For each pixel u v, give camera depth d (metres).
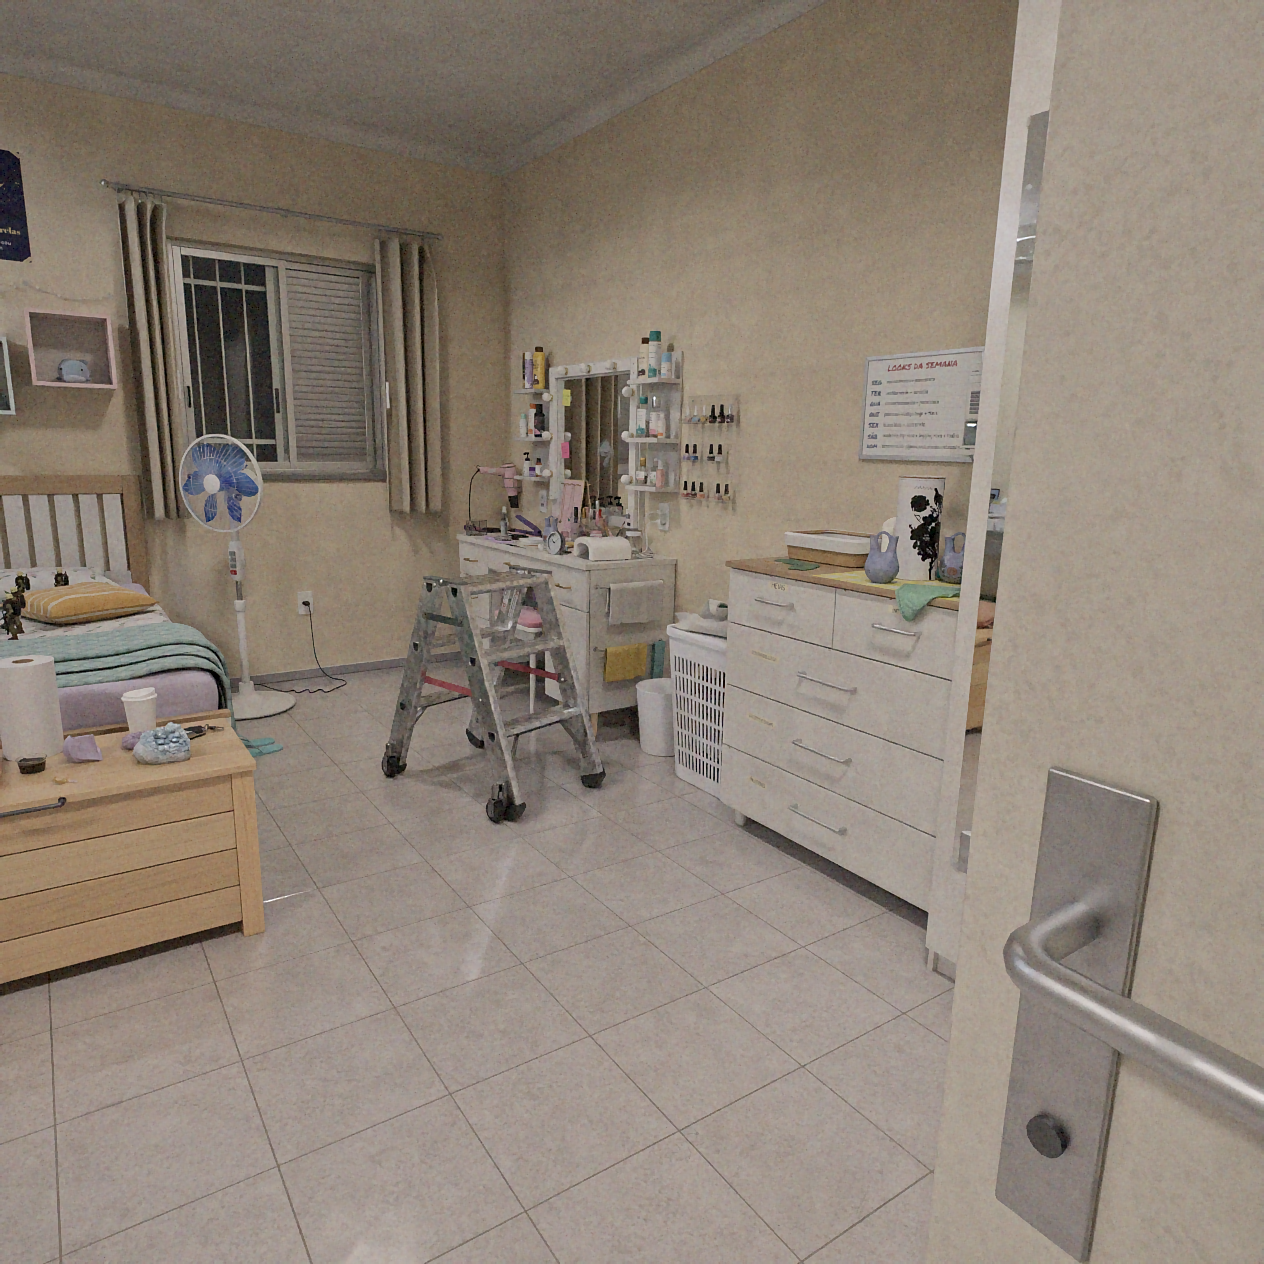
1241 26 0.281
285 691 4.299
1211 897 0.315
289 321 4.308
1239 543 0.296
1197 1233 0.332
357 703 4.164
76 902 1.967
